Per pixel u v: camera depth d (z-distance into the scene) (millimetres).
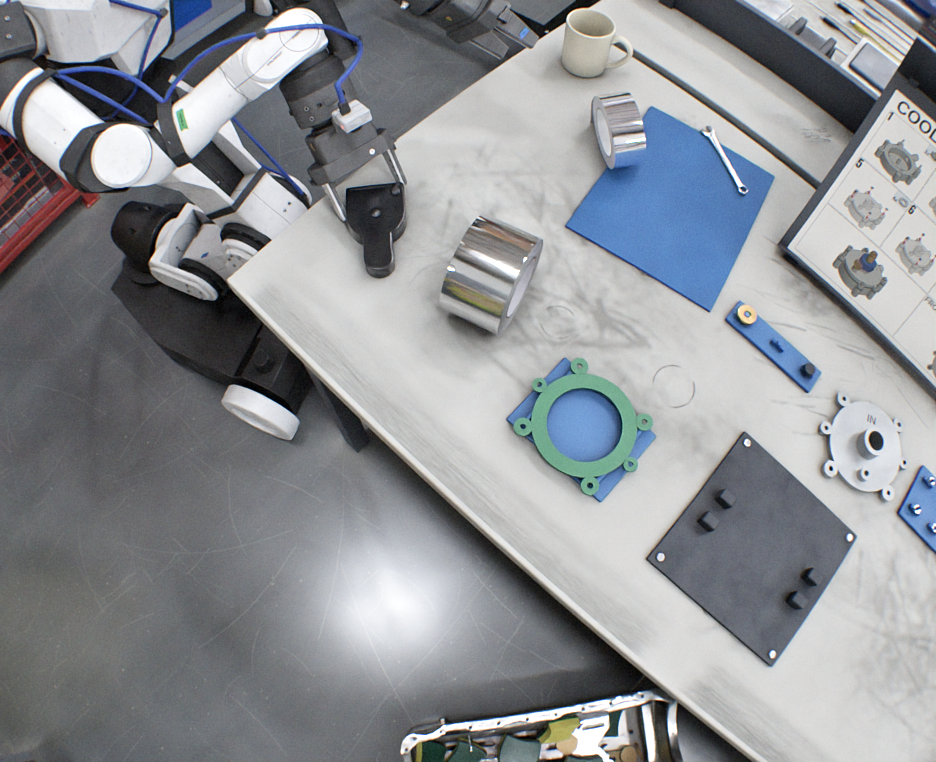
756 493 777
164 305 1621
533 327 857
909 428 818
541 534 762
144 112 982
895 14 2227
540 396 805
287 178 1216
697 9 1079
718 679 698
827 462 788
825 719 672
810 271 879
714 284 884
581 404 816
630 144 870
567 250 901
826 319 876
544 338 852
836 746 657
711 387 833
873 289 842
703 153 972
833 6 1179
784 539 755
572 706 1281
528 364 839
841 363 852
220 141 1129
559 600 748
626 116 856
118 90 857
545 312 866
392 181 936
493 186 937
